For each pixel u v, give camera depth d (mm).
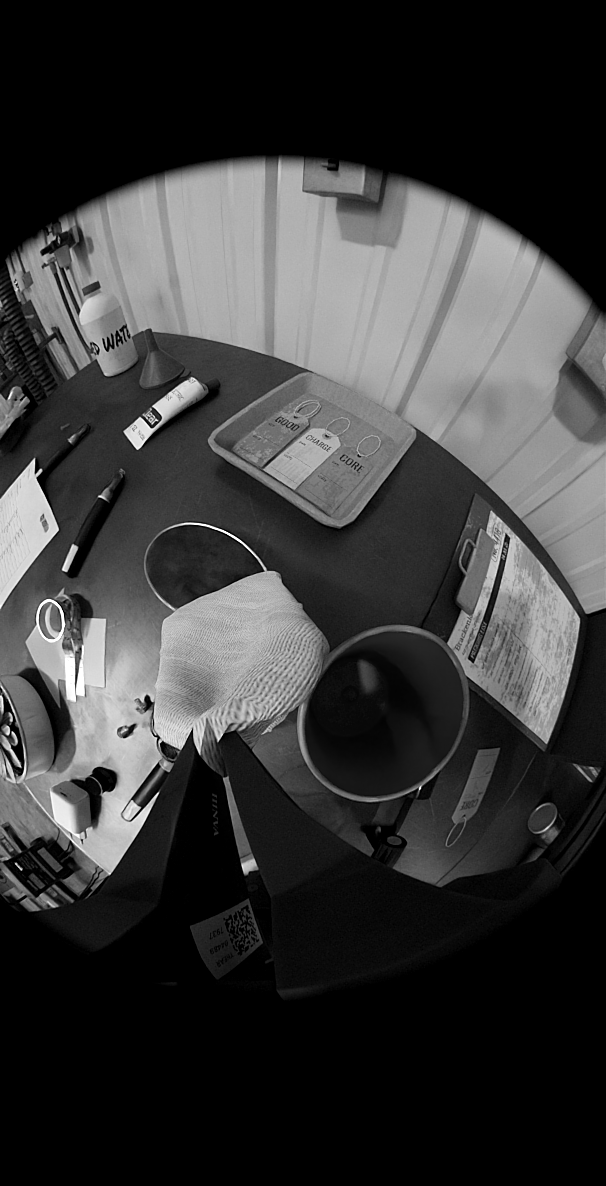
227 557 208
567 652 215
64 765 178
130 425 301
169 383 327
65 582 237
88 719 198
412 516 265
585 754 106
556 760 166
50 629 220
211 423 297
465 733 200
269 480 237
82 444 295
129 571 242
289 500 255
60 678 207
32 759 140
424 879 137
